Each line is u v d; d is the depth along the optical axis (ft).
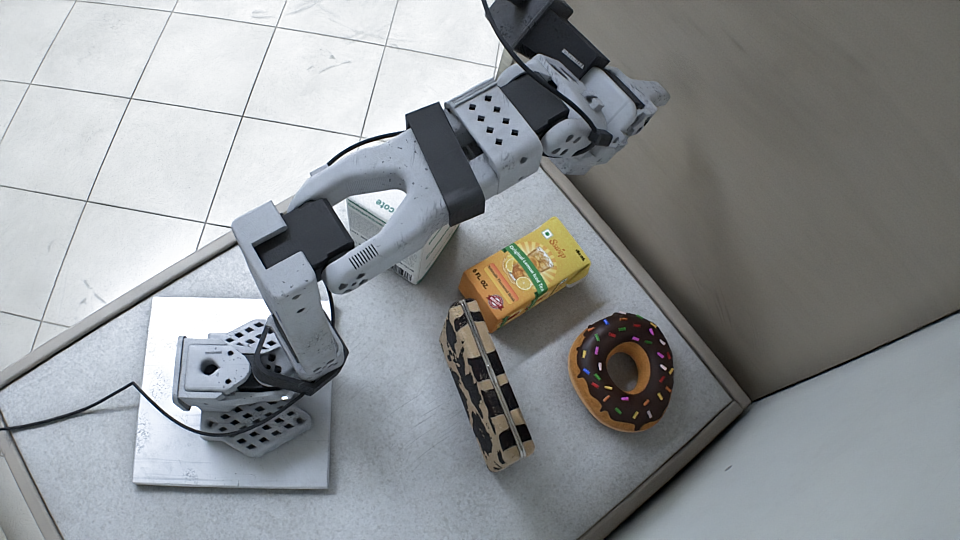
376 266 1.098
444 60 5.729
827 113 1.281
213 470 1.660
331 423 1.783
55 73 5.142
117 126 5.037
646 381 1.859
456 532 1.721
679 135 1.693
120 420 1.695
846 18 1.127
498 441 1.574
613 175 2.030
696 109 1.592
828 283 1.523
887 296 1.387
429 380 1.868
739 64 1.405
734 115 1.500
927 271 1.261
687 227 1.868
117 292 4.542
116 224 4.731
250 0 5.700
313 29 5.664
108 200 4.792
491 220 2.088
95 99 5.101
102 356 1.751
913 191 1.199
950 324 1.228
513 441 1.546
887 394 1.184
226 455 1.679
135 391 1.731
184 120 5.143
